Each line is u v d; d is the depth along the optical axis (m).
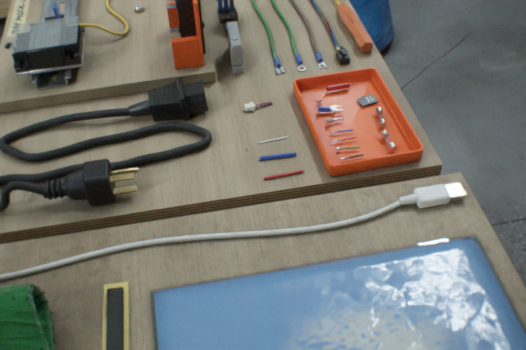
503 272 0.392
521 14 2.284
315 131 0.477
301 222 0.428
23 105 0.525
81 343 0.365
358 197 0.443
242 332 0.364
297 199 0.444
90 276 0.401
